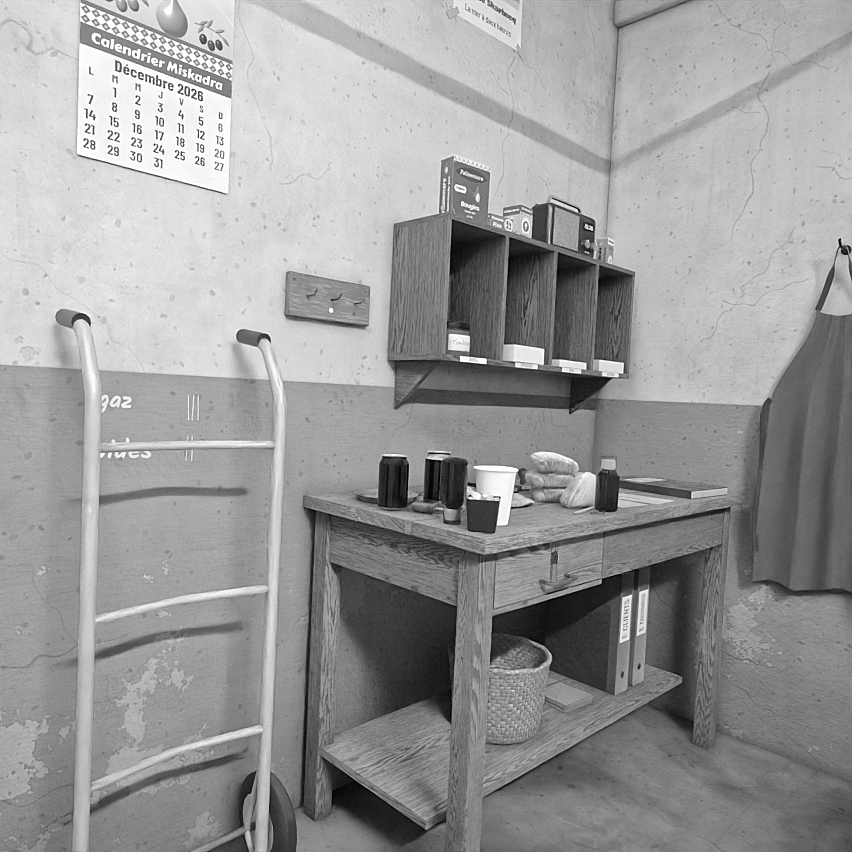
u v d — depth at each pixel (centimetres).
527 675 165.3
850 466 189.5
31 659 124.0
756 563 205.5
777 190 205.9
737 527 213.9
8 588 120.6
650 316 235.4
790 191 203.3
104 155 126.8
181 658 144.2
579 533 142.8
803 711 200.2
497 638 189.3
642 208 237.6
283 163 153.6
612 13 241.4
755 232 210.5
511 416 216.4
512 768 157.1
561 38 221.8
